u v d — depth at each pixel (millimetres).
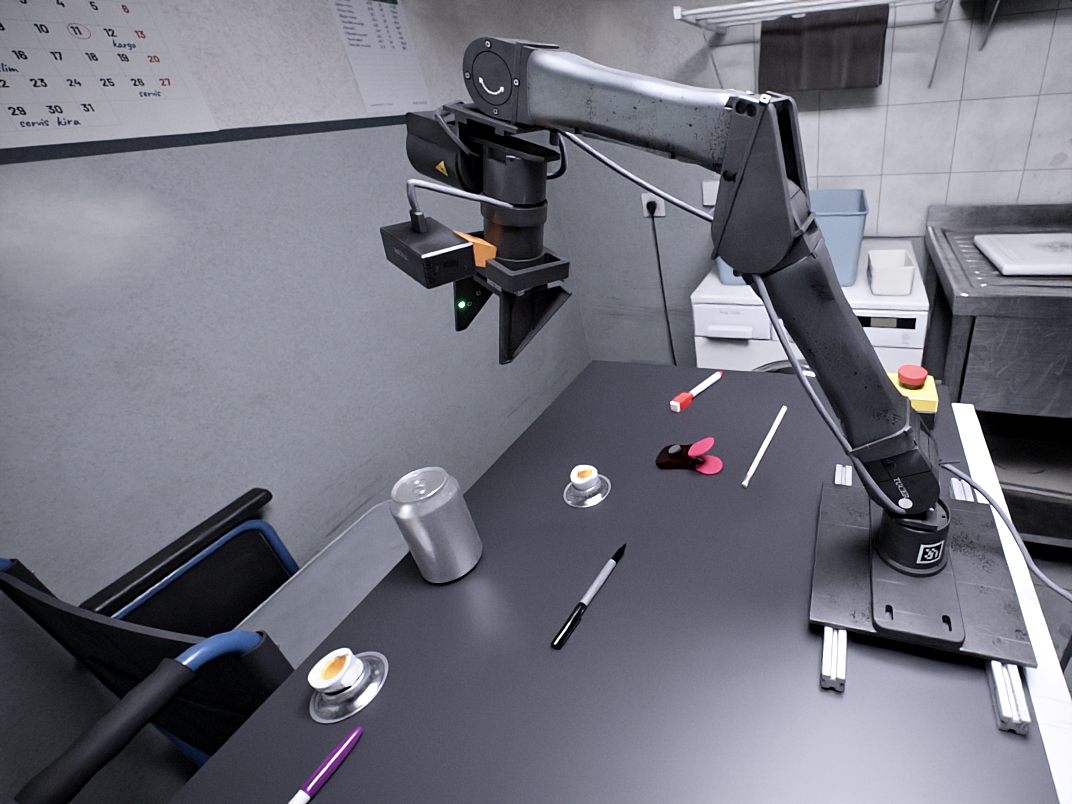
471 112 431
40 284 716
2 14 670
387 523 1075
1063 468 1556
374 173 1202
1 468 693
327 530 1144
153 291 833
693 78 1617
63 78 724
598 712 430
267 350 1003
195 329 890
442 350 1438
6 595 704
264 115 973
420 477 540
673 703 432
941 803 360
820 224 1249
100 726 419
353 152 1149
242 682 559
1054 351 1107
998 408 1204
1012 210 1529
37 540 728
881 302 1223
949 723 404
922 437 465
